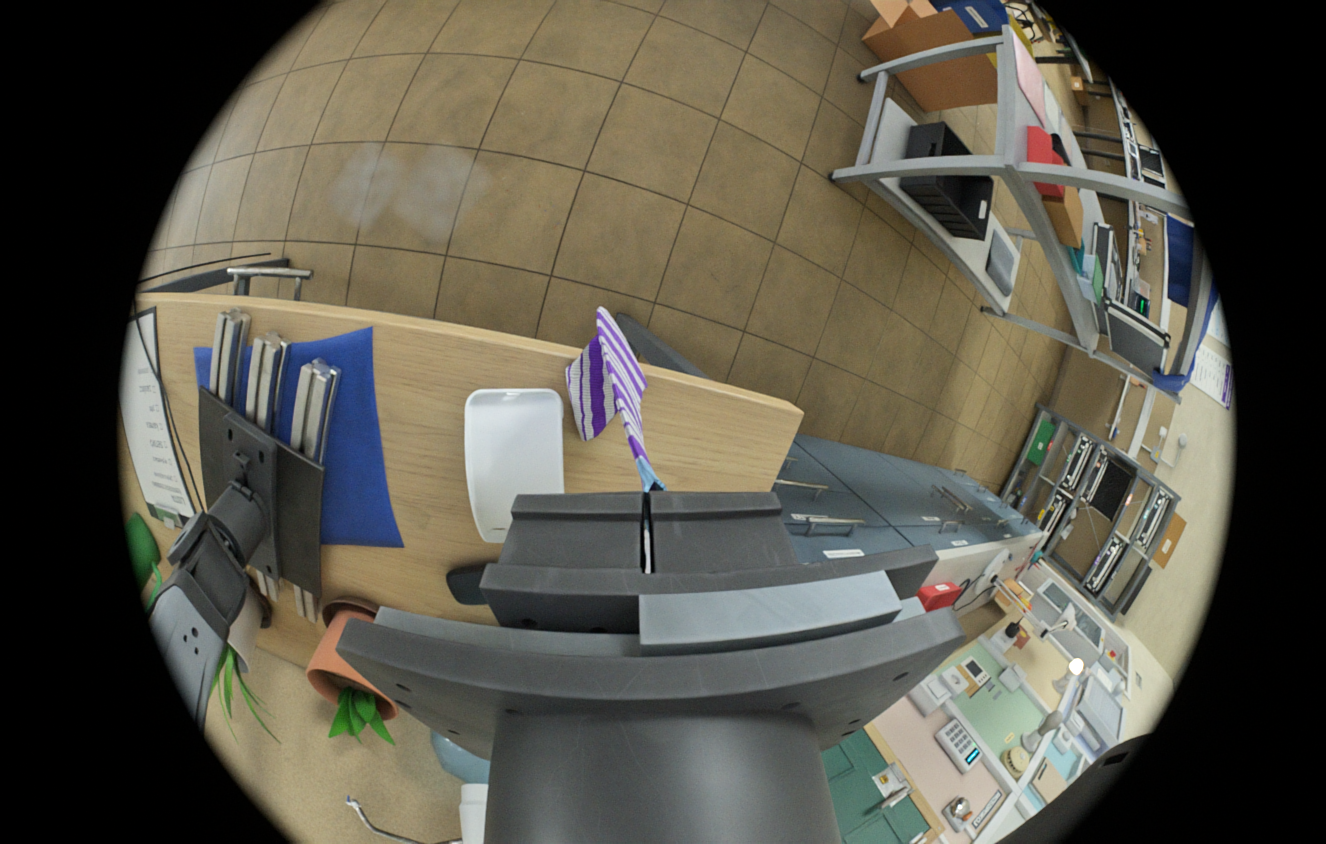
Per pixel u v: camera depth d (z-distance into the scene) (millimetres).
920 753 490
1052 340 2093
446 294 925
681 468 373
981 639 881
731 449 381
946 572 771
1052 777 289
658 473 367
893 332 1467
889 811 326
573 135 833
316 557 246
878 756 442
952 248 1161
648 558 392
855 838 285
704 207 1042
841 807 345
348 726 224
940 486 1434
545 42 645
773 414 379
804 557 604
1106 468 1760
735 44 782
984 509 1355
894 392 1619
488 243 905
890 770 409
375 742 310
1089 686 519
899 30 638
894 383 1594
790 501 800
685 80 825
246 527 167
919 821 293
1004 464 2489
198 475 176
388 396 256
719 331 1239
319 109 450
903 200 1013
